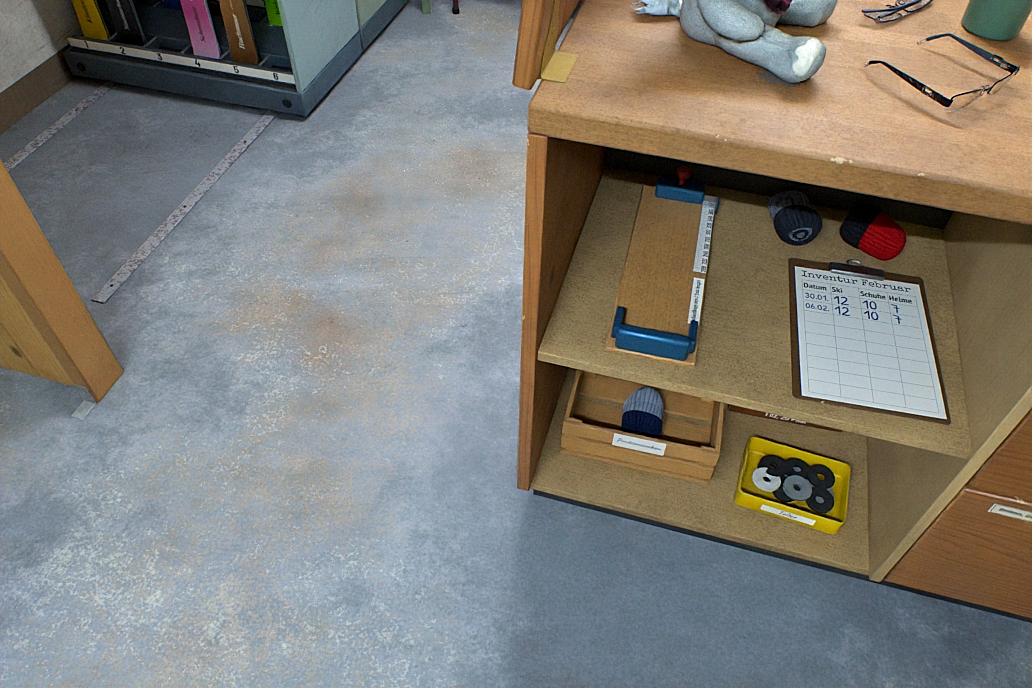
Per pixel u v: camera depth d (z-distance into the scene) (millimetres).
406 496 1598
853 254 1350
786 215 1329
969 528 1191
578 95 873
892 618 1442
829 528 1420
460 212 2223
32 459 1638
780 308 1256
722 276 1305
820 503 1437
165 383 1783
